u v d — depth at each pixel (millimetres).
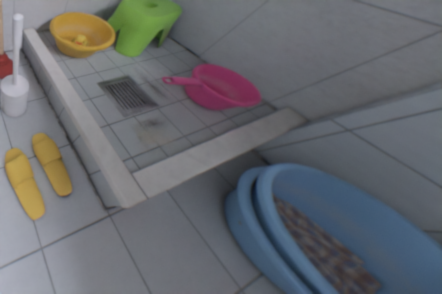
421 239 321
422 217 352
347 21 428
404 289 319
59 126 598
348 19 427
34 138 557
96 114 534
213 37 669
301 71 504
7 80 547
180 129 509
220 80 584
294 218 411
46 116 622
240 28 598
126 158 451
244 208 376
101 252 398
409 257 327
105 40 672
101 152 431
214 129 513
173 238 417
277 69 544
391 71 395
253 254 376
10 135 572
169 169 410
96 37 733
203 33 695
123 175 398
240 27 598
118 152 460
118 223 433
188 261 393
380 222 352
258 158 548
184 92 601
